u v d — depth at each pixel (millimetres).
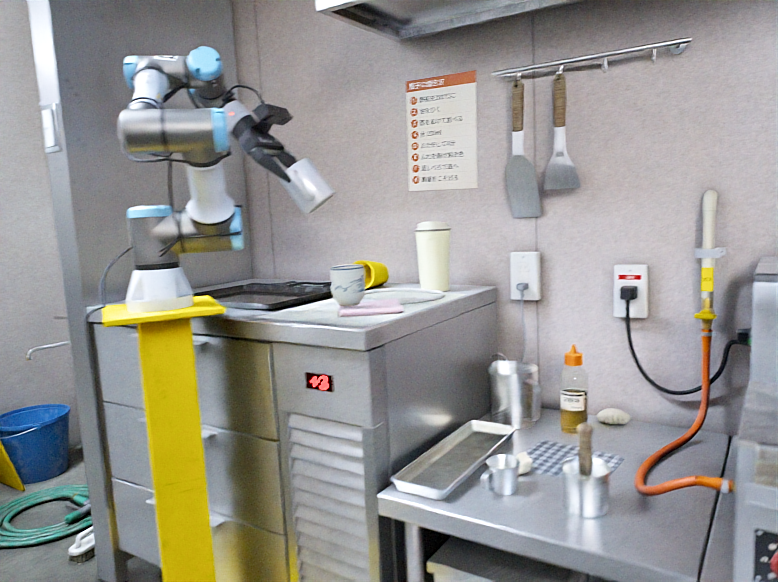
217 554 1438
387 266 1772
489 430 1404
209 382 1366
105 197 1623
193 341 1359
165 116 1030
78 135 1556
